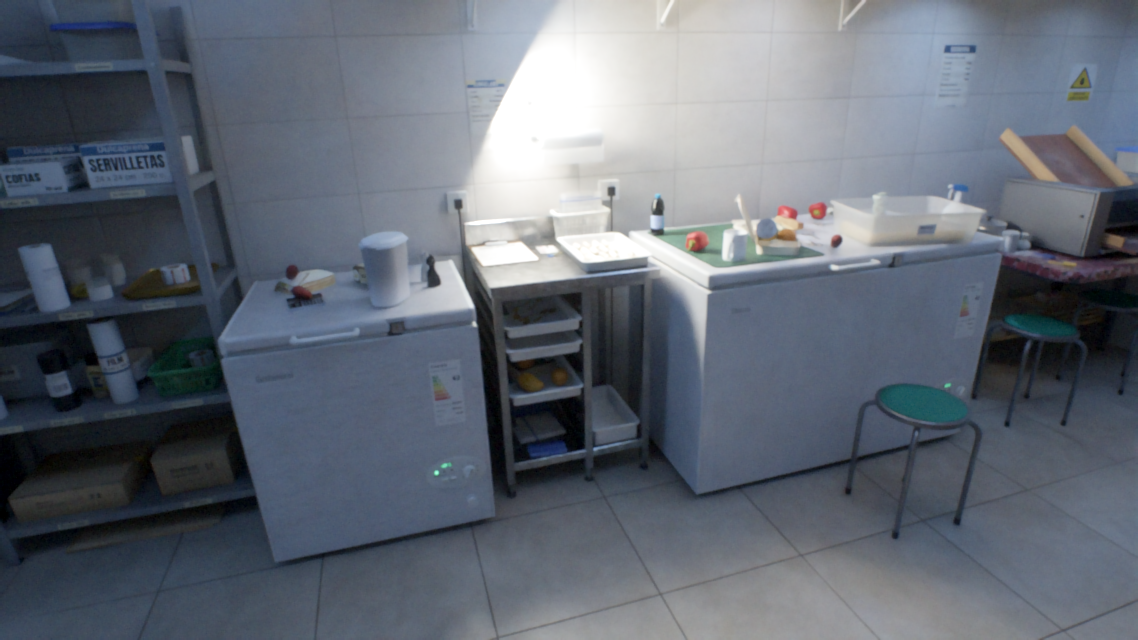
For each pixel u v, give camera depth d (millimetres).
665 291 2340
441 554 2099
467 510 2183
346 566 2055
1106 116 3380
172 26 2015
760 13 2593
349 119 2273
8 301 1897
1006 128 3195
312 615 1861
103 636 1794
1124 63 3288
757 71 2679
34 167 1746
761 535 2137
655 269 2175
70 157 1916
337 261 2434
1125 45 3247
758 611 1827
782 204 2948
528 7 2321
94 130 2048
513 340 2357
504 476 2515
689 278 2158
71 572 2047
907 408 2032
